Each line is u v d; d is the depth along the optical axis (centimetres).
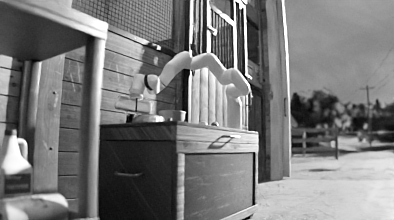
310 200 237.5
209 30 287.5
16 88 136.3
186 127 124.4
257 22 428.1
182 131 121.9
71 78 165.3
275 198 254.3
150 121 133.1
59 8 77.8
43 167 144.5
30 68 110.7
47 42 92.9
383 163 714.0
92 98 87.1
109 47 191.1
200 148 132.6
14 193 88.4
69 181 159.5
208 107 278.1
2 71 130.1
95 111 87.8
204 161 136.4
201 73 271.3
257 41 431.8
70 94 164.2
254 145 186.6
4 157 89.8
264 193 282.6
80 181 84.5
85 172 83.6
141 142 129.2
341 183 343.2
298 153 1972.4
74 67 167.3
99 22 90.2
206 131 137.9
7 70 132.4
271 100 422.4
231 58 336.4
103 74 186.0
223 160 152.0
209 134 140.0
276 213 193.1
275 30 434.7
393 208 181.4
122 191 132.5
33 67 111.3
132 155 131.3
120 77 198.4
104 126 142.7
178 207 116.3
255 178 185.6
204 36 283.9
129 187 130.3
